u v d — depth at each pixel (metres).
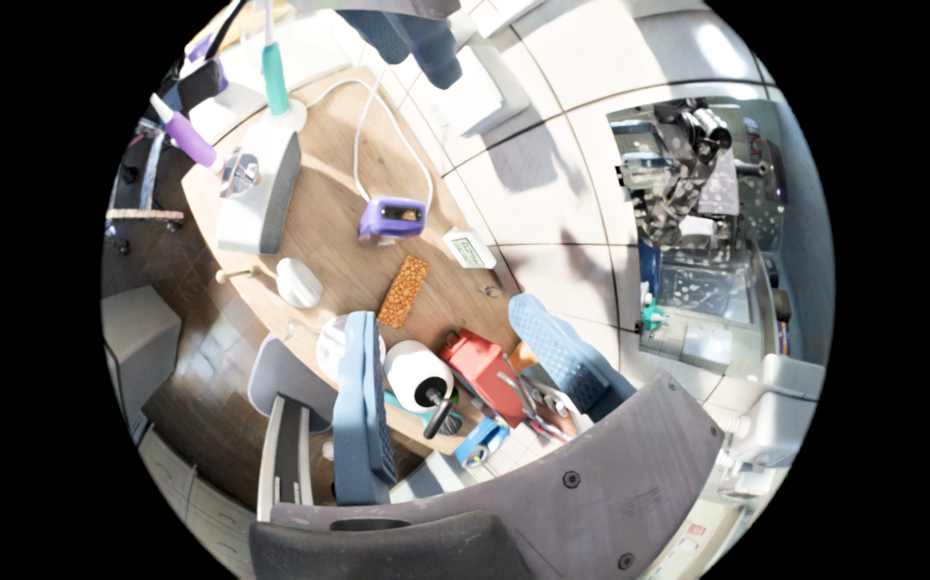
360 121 0.258
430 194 0.346
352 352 0.070
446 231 0.378
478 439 1.380
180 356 0.398
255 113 0.464
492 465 1.410
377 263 0.317
